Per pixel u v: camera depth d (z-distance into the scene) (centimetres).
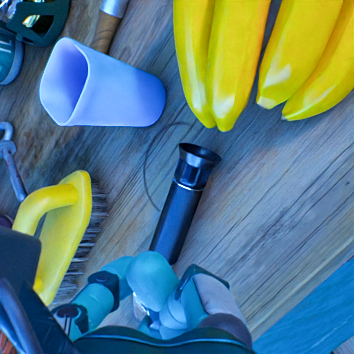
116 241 47.4
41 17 55.5
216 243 38.4
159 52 44.5
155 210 43.7
